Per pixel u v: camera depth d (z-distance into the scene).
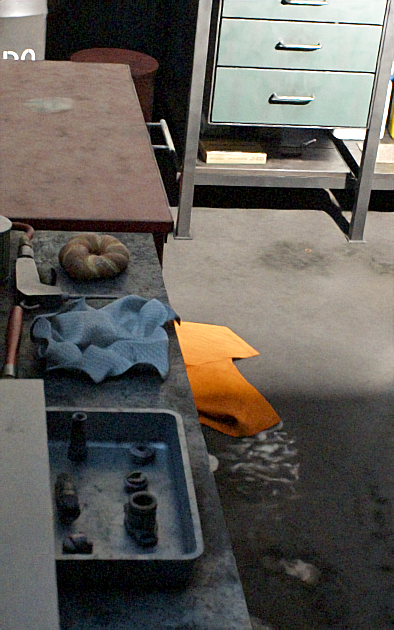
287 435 3.128
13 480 0.973
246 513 2.837
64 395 1.585
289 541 2.763
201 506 1.410
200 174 4.107
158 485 1.435
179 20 4.754
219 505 1.414
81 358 1.607
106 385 1.614
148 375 1.645
